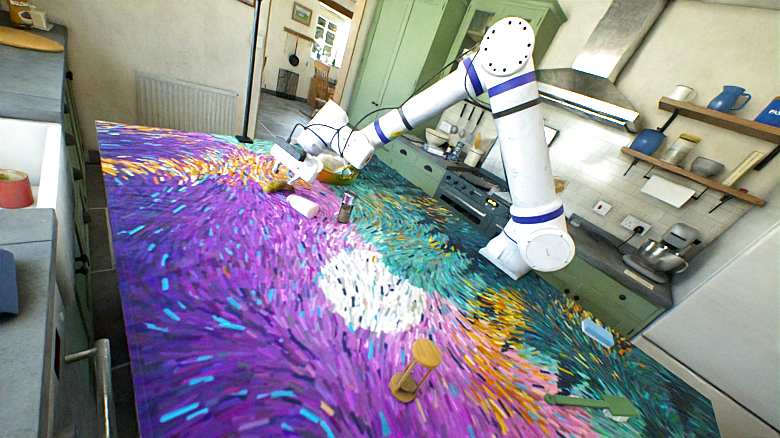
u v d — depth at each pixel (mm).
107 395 512
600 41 1808
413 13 2443
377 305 701
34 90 912
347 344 576
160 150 941
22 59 1072
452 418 524
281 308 591
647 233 1914
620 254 1897
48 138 797
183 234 665
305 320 588
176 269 578
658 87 1806
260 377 463
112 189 705
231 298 568
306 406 452
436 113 1001
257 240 741
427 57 2394
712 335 1320
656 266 1623
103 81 1888
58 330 499
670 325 1419
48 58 1170
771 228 1206
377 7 2725
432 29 2317
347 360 546
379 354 584
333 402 472
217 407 409
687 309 1370
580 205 2171
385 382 536
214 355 466
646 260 1652
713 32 1623
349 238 910
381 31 2732
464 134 2804
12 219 506
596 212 2104
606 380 780
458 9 2306
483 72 804
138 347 436
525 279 1124
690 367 1385
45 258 469
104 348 571
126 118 2070
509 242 1097
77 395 591
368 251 887
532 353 762
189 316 506
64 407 482
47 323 401
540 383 680
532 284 1109
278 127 4406
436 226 1245
